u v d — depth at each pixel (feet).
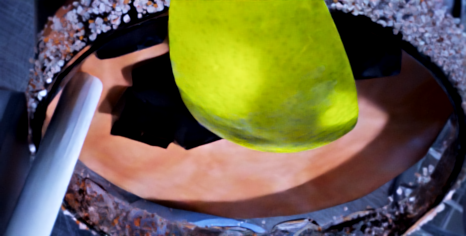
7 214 0.569
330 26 0.493
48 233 0.550
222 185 0.722
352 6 0.533
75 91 0.625
